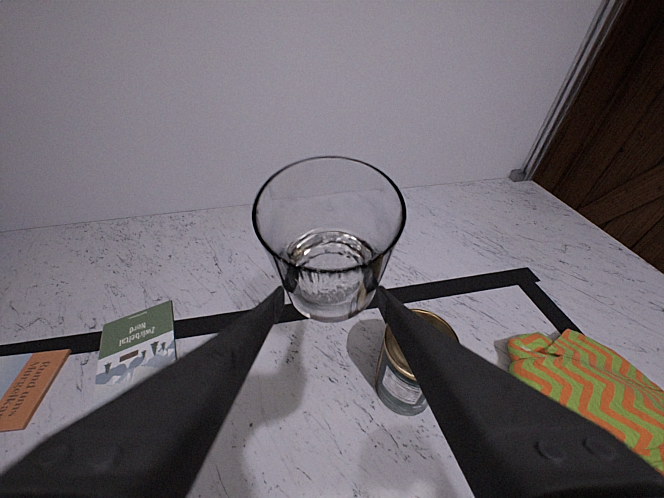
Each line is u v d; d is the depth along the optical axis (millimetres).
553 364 329
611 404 294
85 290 486
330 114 572
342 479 286
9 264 539
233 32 453
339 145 623
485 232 591
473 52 536
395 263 525
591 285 476
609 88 1027
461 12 487
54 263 540
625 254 533
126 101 493
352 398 347
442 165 707
